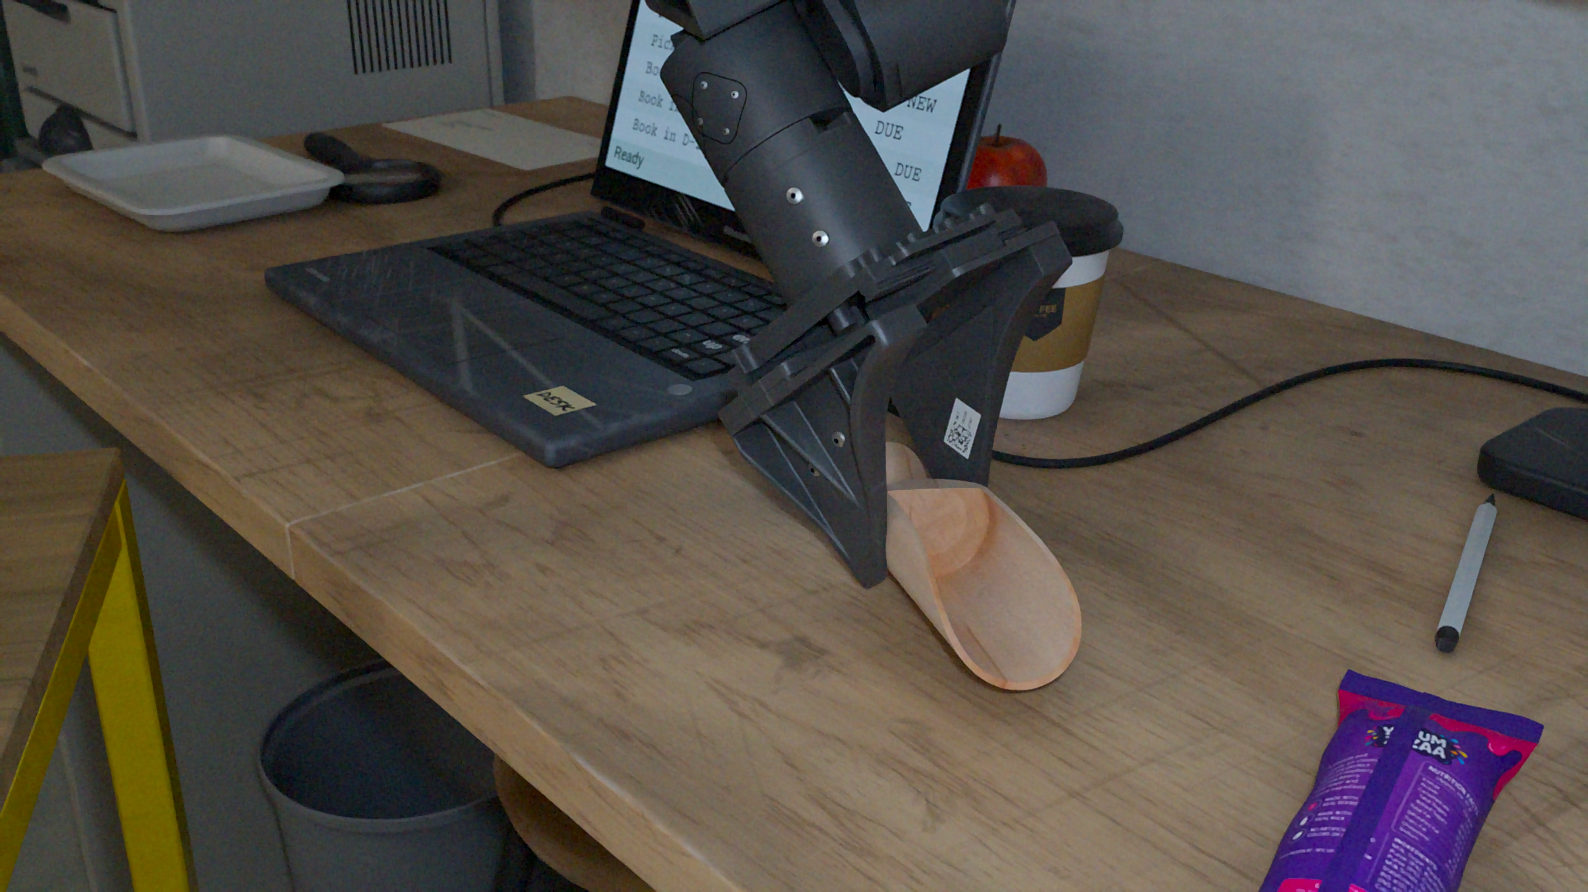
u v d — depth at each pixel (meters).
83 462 0.719
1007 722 0.513
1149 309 0.911
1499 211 0.836
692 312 0.843
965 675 0.540
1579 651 0.560
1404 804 0.420
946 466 0.613
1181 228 0.995
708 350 0.785
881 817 0.466
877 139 0.836
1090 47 1.013
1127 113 1.004
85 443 1.236
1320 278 0.928
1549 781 0.487
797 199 0.544
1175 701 0.526
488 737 0.540
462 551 0.621
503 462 0.700
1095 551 0.627
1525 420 0.760
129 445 1.261
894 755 0.495
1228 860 0.450
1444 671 0.546
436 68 1.458
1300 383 0.801
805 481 0.580
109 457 0.725
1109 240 0.715
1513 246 0.835
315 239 1.025
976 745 0.501
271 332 0.856
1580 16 0.780
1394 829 0.411
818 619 0.574
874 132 0.838
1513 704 0.528
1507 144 0.824
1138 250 1.025
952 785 0.481
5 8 1.492
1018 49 1.059
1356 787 0.428
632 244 0.960
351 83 1.407
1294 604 0.589
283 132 1.379
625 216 1.003
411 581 0.597
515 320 0.829
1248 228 0.957
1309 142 0.911
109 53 1.300
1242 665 0.548
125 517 0.734
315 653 1.438
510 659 0.546
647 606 0.582
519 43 1.541
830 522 0.579
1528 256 0.830
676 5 0.549
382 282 0.888
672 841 0.458
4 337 1.171
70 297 0.908
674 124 0.971
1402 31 0.851
